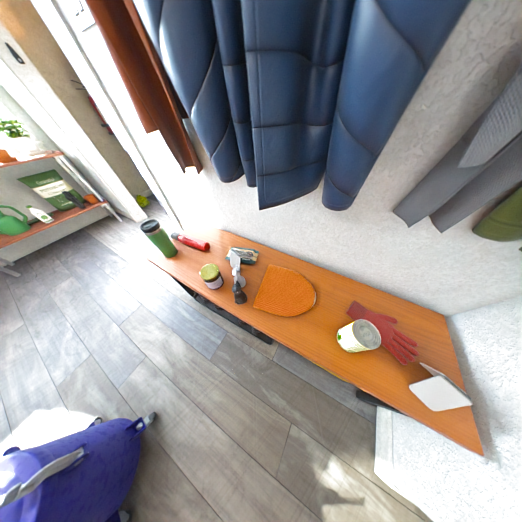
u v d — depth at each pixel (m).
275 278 0.569
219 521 0.448
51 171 1.225
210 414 0.625
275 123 0.225
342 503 0.467
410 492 0.396
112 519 0.405
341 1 0.149
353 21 0.130
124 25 0.297
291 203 0.511
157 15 0.186
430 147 0.262
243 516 0.454
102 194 1.633
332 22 0.164
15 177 1.136
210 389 0.684
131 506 0.465
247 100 0.264
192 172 0.639
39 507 0.275
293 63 0.186
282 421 0.608
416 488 0.387
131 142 0.671
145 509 0.461
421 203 0.285
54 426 0.589
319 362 0.397
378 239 0.443
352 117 0.176
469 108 0.213
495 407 0.316
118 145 1.630
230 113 0.302
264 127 0.225
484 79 0.190
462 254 0.354
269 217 0.610
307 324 0.467
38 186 1.163
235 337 0.844
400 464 0.451
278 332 0.452
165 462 0.531
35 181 1.150
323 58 0.196
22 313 0.934
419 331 0.442
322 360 0.400
